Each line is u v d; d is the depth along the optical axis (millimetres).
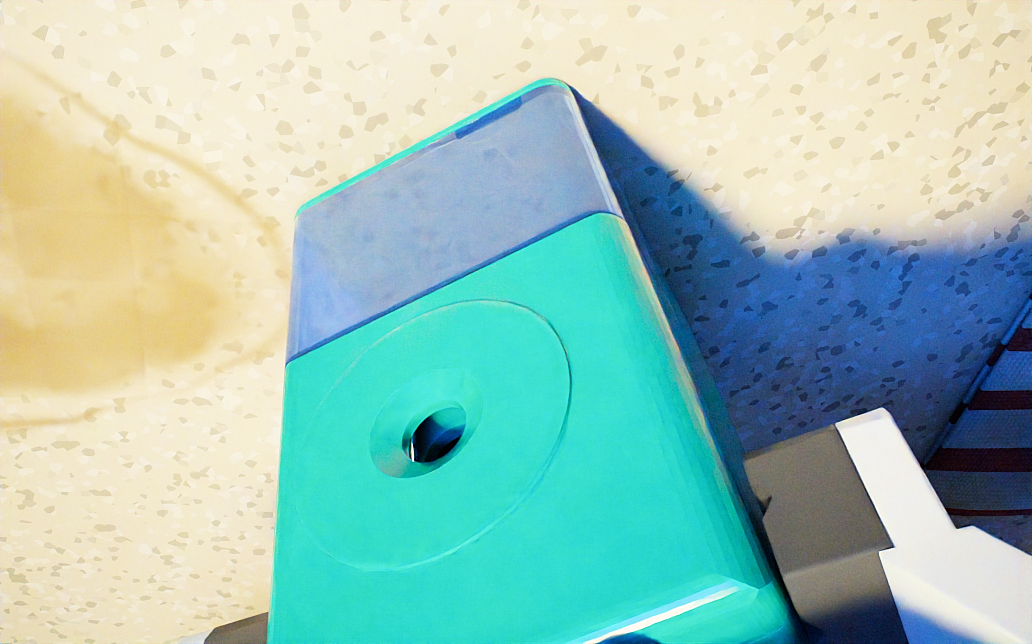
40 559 206
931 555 71
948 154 166
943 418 219
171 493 198
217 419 185
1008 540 262
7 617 219
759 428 211
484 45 139
